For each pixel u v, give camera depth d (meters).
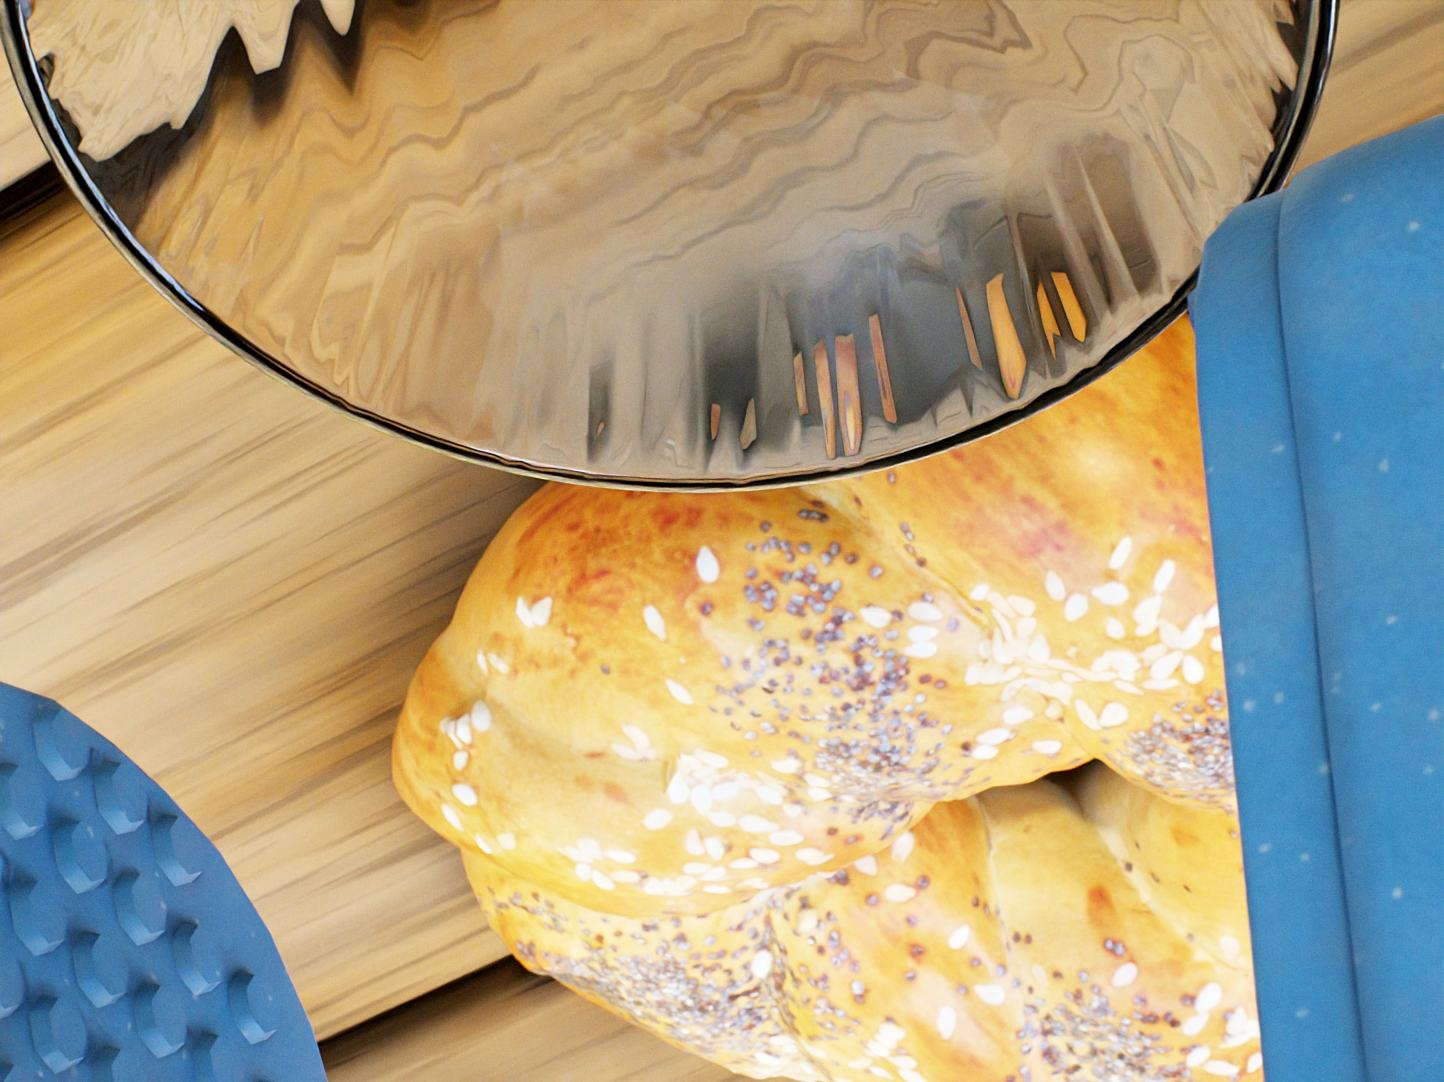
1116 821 0.319
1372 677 0.114
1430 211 0.125
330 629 0.329
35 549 0.323
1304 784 0.115
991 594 0.286
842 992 0.317
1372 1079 0.107
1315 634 0.118
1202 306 0.128
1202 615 0.284
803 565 0.289
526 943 0.323
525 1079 0.371
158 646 0.331
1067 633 0.286
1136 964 0.314
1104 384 0.284
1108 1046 0.318
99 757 0.166
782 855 0.304
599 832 0.303
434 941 0.357
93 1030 0.160
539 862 0.308
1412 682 0.114
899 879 0.315
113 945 0.162
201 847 0.170
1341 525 0.119
